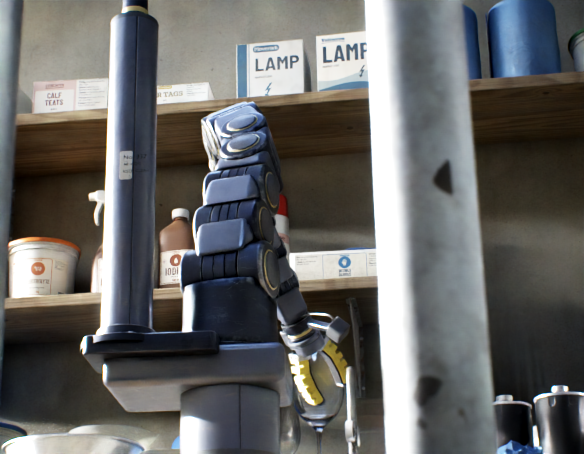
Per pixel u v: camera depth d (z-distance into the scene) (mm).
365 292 2302
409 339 230
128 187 1334
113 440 1933
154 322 2444
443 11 253
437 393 224
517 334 2440
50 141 2534
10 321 2422
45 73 2777
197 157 2616
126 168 1341
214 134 1544
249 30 2750
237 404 1261
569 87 2361
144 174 1346
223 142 1491
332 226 2566
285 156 2619
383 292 238
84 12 2819
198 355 1270
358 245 2545
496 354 2431
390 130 245
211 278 1334
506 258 2496
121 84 1378
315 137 2539
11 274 2465
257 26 2750
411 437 224
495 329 2449
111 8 2814
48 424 2497
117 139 1357
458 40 253
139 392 1292
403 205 239
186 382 1265
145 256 1316
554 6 2676
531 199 2532
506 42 2465
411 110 244
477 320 232
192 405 1275
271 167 1445
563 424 1857
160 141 2543
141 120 1365
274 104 2409
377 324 2482
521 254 2495
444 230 235
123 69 1384
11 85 268
